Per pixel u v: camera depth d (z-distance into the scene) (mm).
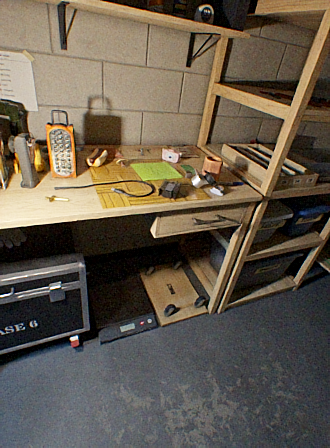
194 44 1251
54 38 1035
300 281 1783
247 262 1476
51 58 1067
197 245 2001
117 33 1107
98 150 1156
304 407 1206
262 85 1523
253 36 1341
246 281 1617
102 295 1523
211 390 1212
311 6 833
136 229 1768
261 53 1409
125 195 930
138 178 1063
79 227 1580
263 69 1467
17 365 1186
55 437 995
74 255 1043
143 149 1376
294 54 1491
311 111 948
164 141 1479
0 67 1019
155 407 1123
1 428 995
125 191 955
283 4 924
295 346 1466
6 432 987
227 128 1596
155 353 1321
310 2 834
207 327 1490
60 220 786
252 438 1079
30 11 965
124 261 1844
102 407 1097
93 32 1073
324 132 1956
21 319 1033
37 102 1134
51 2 911
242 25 1028
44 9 976
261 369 1328
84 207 834
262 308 1662
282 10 931
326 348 1483
